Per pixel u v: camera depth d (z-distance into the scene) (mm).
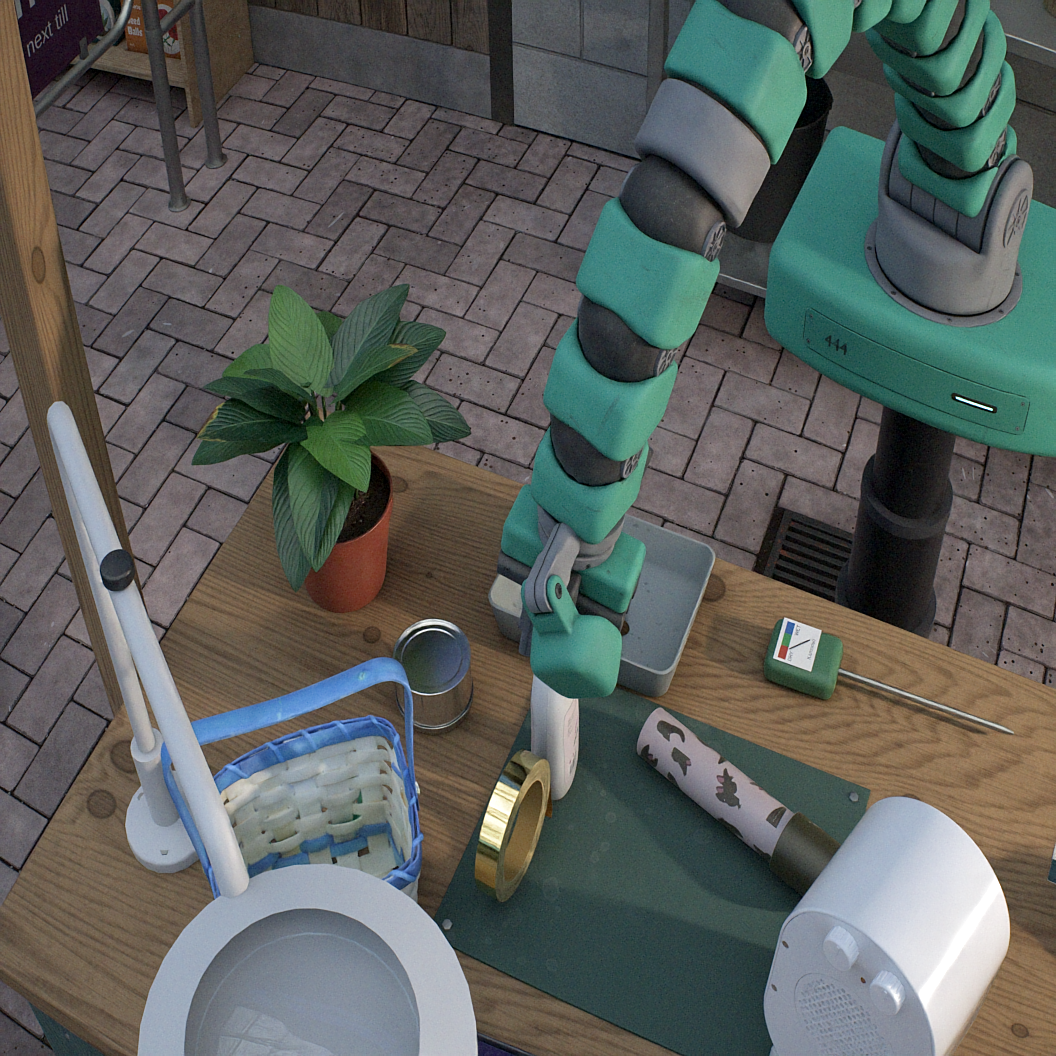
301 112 3726
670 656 1342
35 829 2333
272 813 1172
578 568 1054
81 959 1146
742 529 2747
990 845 1203
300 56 3830
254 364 1325
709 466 2857
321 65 3817
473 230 3368
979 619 2593
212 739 1000
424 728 1288
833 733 1286
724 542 2733
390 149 3593
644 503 2795
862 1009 939
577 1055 1097
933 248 1333
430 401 1298
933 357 1355
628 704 1309
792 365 3044
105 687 1368
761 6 904
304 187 3499
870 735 1283
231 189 3508
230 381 1256
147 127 3725
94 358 3112
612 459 970
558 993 1128
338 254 3318
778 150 944
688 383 3012
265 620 1382
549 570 993
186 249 3354
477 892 1189
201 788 695
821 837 1155
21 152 998
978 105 1190
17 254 1029
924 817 951
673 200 912
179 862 1198
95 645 1327
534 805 1197
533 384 3015
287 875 705
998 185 1292
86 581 1263
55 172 3609
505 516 1463
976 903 919
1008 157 1298
